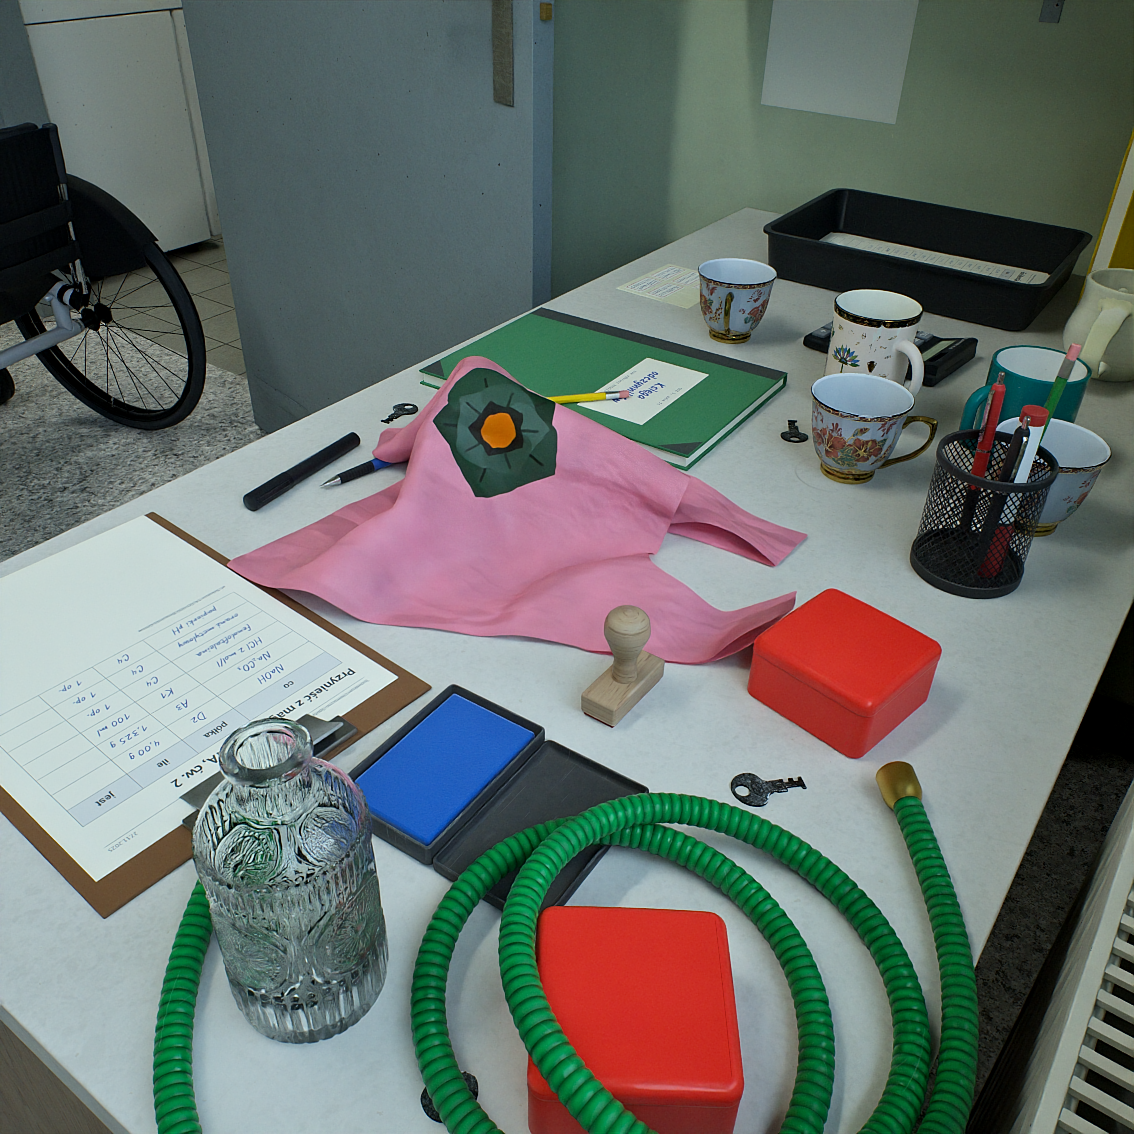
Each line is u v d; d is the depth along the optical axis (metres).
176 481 0.861
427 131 1.593
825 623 0.642
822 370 1.074
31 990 0.478
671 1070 0.405
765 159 1.569
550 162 1.465
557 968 0.441
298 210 1.988
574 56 1.678
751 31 1.492
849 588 0.754
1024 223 1.326
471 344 1.073
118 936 0.503
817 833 0.564
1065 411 0.855
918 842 0.540
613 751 0.613
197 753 0.600
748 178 1.599
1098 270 1.069
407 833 0.544
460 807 0.557
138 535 0.786
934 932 0.503
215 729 0.616
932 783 0.597
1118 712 1.642
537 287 1.554
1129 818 0.554
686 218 1.695
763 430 0.959
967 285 1.167
